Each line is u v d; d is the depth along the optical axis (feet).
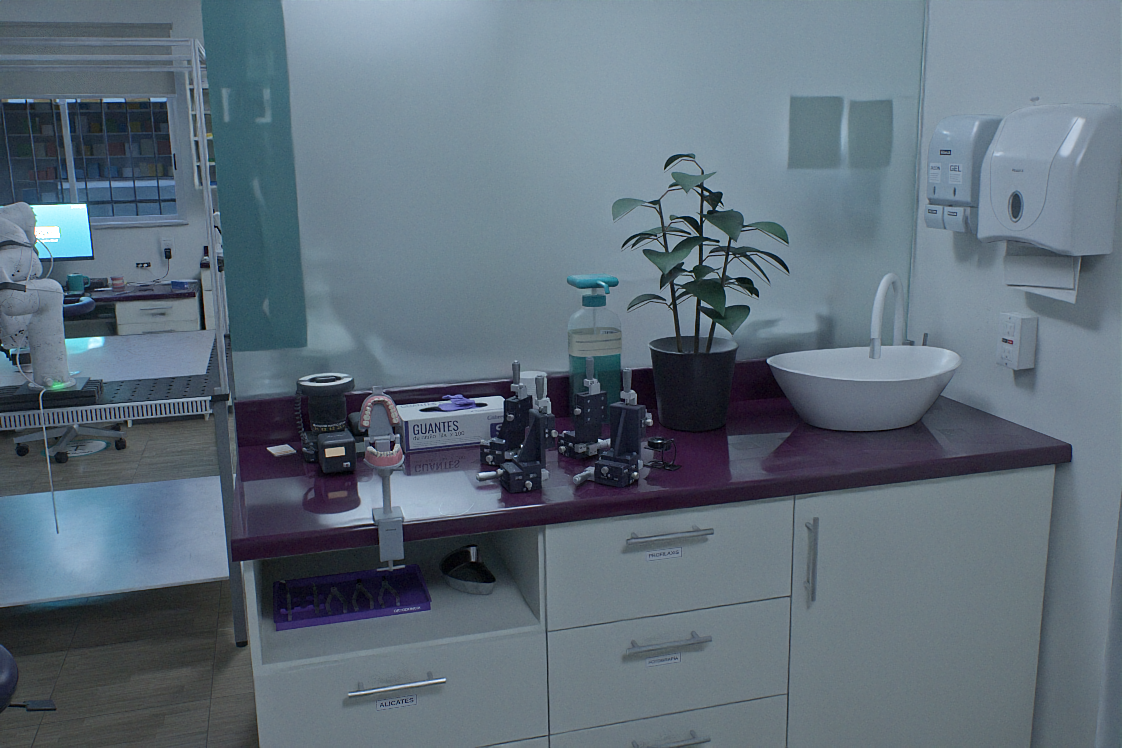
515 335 7.776
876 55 8.115
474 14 7.219
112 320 19.825
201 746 9.060
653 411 8.044
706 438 7.312
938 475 6.773
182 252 20.614
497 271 7.638
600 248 7.819
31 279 9.906
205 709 9.648
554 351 7.886
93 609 11.752
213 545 11.561
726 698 6.774
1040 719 7.543
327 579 6.982
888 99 8.221
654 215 7.883
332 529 5.746
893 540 6.881
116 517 12.474
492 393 7.727
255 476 6.654
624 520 6.305
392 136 7.236
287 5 6.879
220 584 12.356
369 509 6.029
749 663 6.767
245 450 7.215
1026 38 7.161
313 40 6.968
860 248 8.425
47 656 10.694
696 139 7.851
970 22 7.707
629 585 6.406
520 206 7.586
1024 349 7.279
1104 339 6.689
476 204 7.494
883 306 7.826
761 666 6.798
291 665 5.975
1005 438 7.193
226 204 7.029
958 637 7.199
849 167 8.249
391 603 6.667
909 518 6.880
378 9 7.040
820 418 7.421
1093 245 6.519
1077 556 7.064
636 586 6.421
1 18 18.944
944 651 7.190
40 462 17.195
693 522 6.438
